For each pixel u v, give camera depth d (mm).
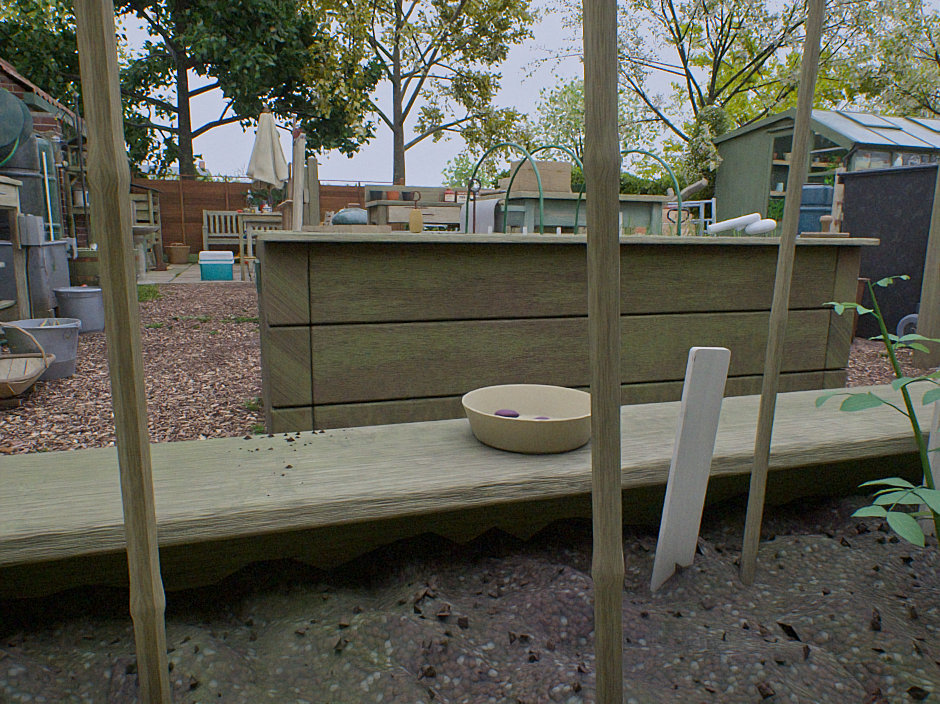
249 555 460
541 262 1774
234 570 459
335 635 389
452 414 1769
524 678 356
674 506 448
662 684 363
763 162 10762
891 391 699
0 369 2610
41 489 411
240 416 2320
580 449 500
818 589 458
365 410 1692
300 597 437
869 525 544
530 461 472
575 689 330
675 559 459
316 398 1647
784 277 425
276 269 1563
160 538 378
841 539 533
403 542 478
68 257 5658
